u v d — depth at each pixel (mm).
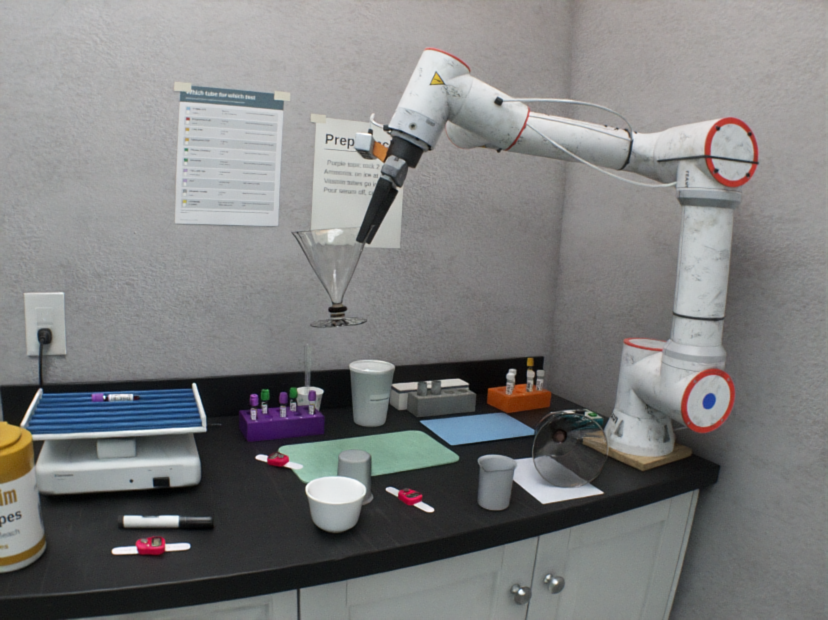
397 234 1395
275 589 734
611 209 1436
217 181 1197
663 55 1254
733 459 1129
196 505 873
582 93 1505
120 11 1049
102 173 1095
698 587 1189
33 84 1004
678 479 1063
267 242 1267
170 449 928
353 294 1374
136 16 1064
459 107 886
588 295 1520
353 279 1368
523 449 1191
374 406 1264
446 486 1005
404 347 1456
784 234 1021
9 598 584
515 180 1514
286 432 1176
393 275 1410
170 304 1199
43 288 1081
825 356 950
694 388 971
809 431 976
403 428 1279
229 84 1172
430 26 1340
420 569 880
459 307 1505
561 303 1616
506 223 1524
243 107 1192
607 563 1078
